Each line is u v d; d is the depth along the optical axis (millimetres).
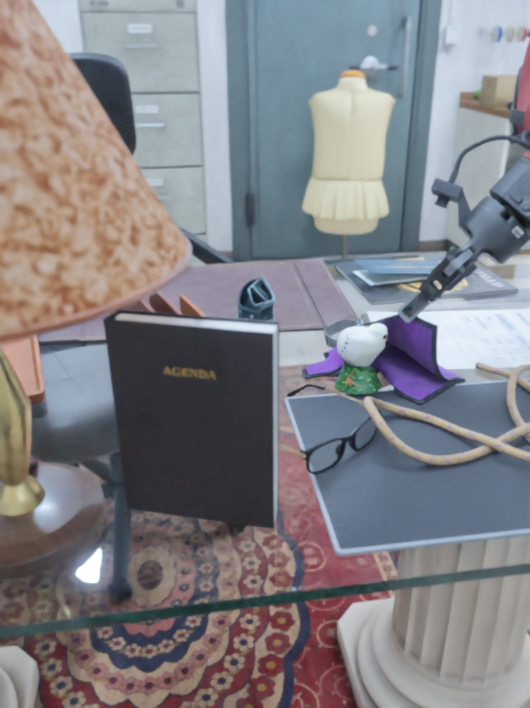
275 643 1418
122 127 1680
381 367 904
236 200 3636
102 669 1363
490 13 3423
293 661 1378
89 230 424
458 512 641
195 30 2682
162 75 2734
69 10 3130
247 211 3653
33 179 404
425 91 3537
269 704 1290
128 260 444
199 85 2772
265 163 3577
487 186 3337
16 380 568
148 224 476
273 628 1454
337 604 1514
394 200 3778
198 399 579
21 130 403
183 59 2720
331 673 1351
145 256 459
